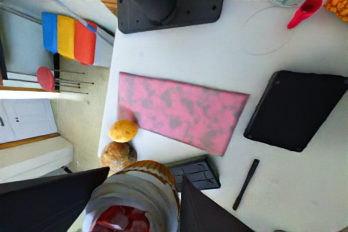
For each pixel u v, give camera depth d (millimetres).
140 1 151
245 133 183
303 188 182
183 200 67
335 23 132
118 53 252
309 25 140
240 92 183
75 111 1880
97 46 927
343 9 122
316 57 144
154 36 214
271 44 157
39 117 2004
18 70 1450
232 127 197
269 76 165
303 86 140
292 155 177
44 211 53
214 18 166
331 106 135
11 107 1724
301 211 190
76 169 2336
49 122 2134
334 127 152
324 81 132
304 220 192
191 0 170
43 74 1194
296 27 144
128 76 253
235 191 225
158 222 68
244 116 189
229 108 192
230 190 229
